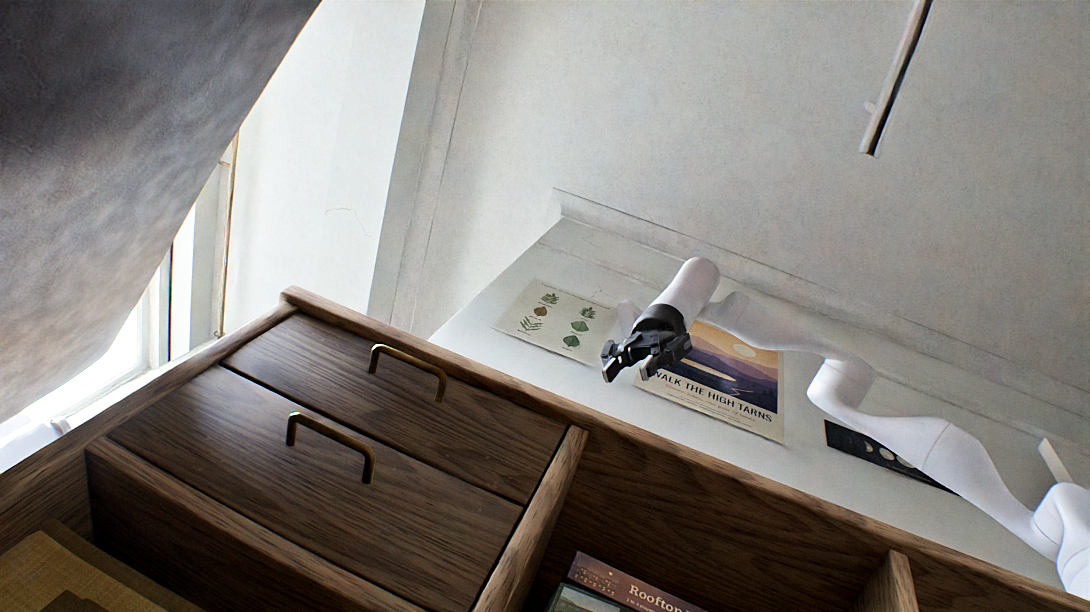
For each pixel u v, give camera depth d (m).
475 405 0.750
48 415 2.643
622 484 0.772
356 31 2.491
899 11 2.184
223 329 3.201
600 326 1.979
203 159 0.704
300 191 2.802
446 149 2.886
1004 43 2.103
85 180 0.548
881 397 2.038
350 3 2.460
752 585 0.764
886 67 2.260
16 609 0.424
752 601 0.771
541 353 1.767
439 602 0.510
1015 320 2.384
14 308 0.605
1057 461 1.663
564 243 2.499
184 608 0.463
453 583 0.530
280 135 2.743
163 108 0.564
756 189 2.553
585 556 0.660
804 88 2.376
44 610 0.424
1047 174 2.188
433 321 3.200
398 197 2.787
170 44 0.503
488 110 2.781
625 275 2.347
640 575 0.808
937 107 2.246
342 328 0.822
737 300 1.201
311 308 0.827
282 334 0.774
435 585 0.523
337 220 2.791
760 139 2.487
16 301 0.599
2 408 0.741
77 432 0.552
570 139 2.717
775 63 2.380
